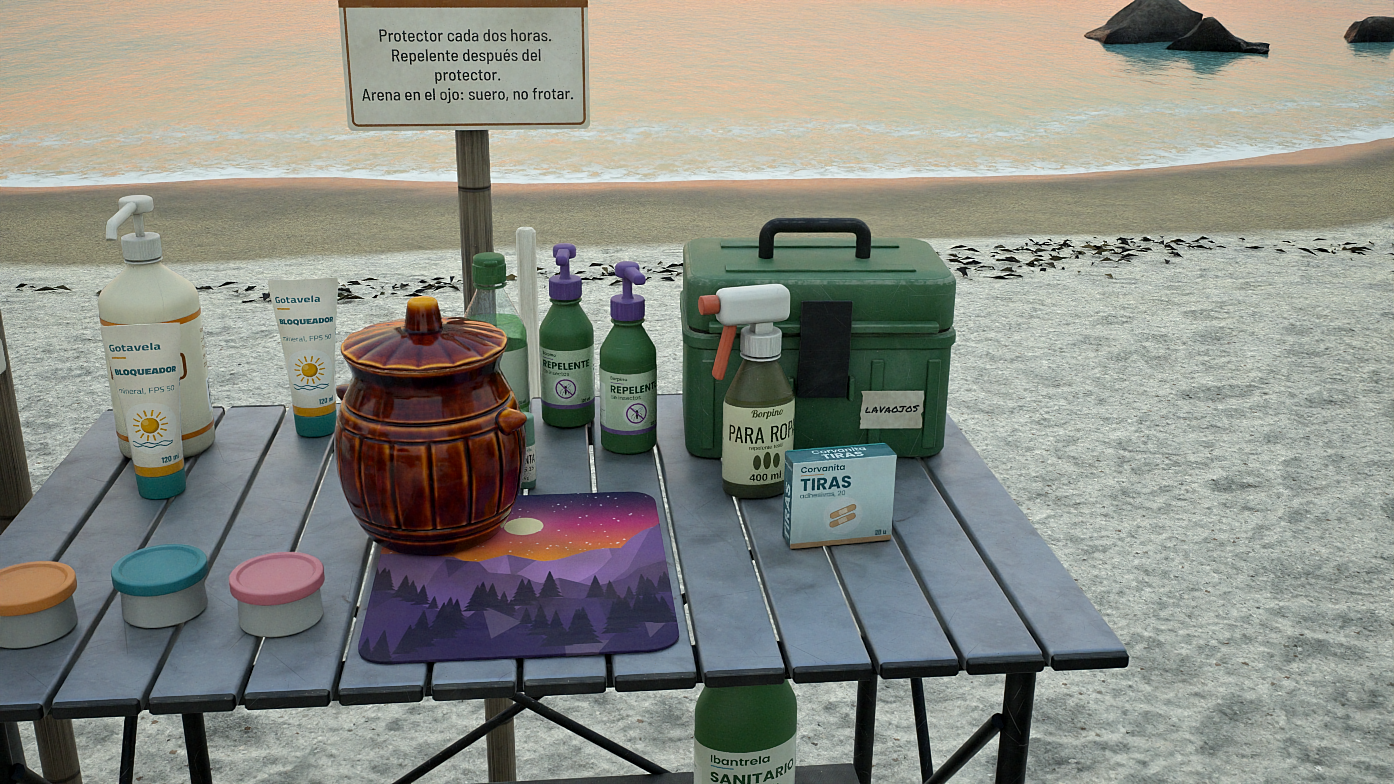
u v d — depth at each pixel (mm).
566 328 1288
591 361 1312
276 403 3389
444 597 1002
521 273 3224
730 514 1144
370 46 1337
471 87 1360
